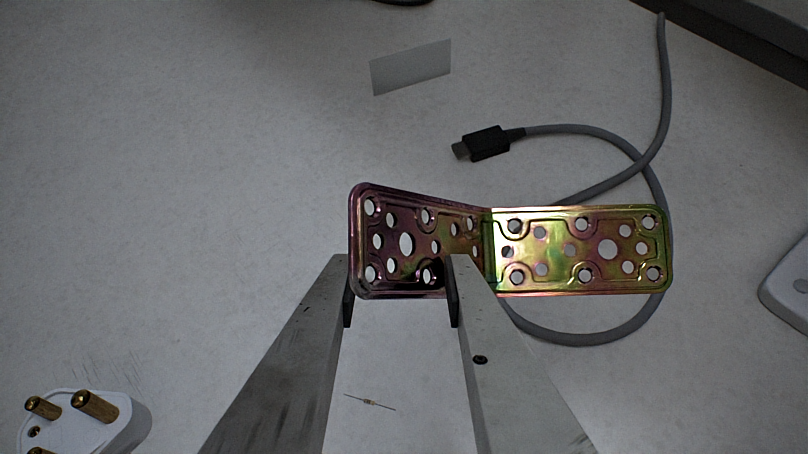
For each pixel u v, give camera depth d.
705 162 0.371
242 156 0.392
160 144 0.402
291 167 0.384
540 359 0.295
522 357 0.129
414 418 0.280
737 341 0.296
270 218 0.358
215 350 0.306
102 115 0.423
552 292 0.207
